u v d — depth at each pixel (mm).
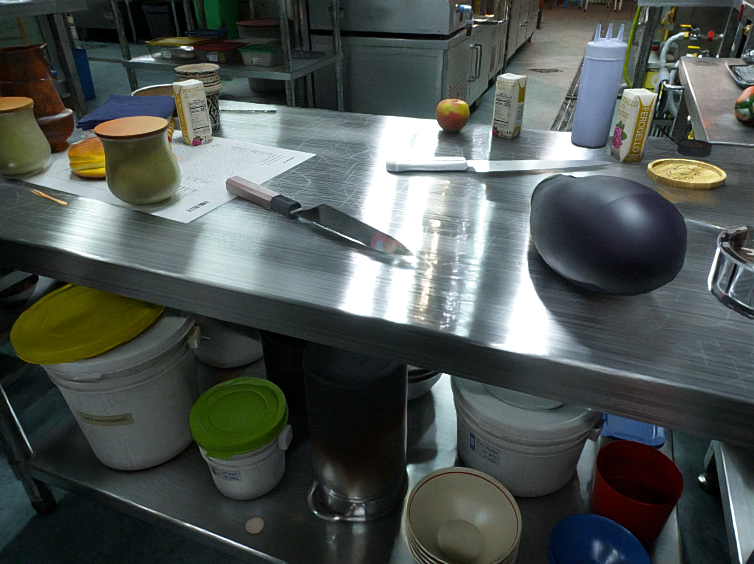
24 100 833
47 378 1520
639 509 864
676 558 891
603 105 896
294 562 891
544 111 3771
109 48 6223
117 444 1003
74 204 764
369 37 2907
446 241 657
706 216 704
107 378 910
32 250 672
